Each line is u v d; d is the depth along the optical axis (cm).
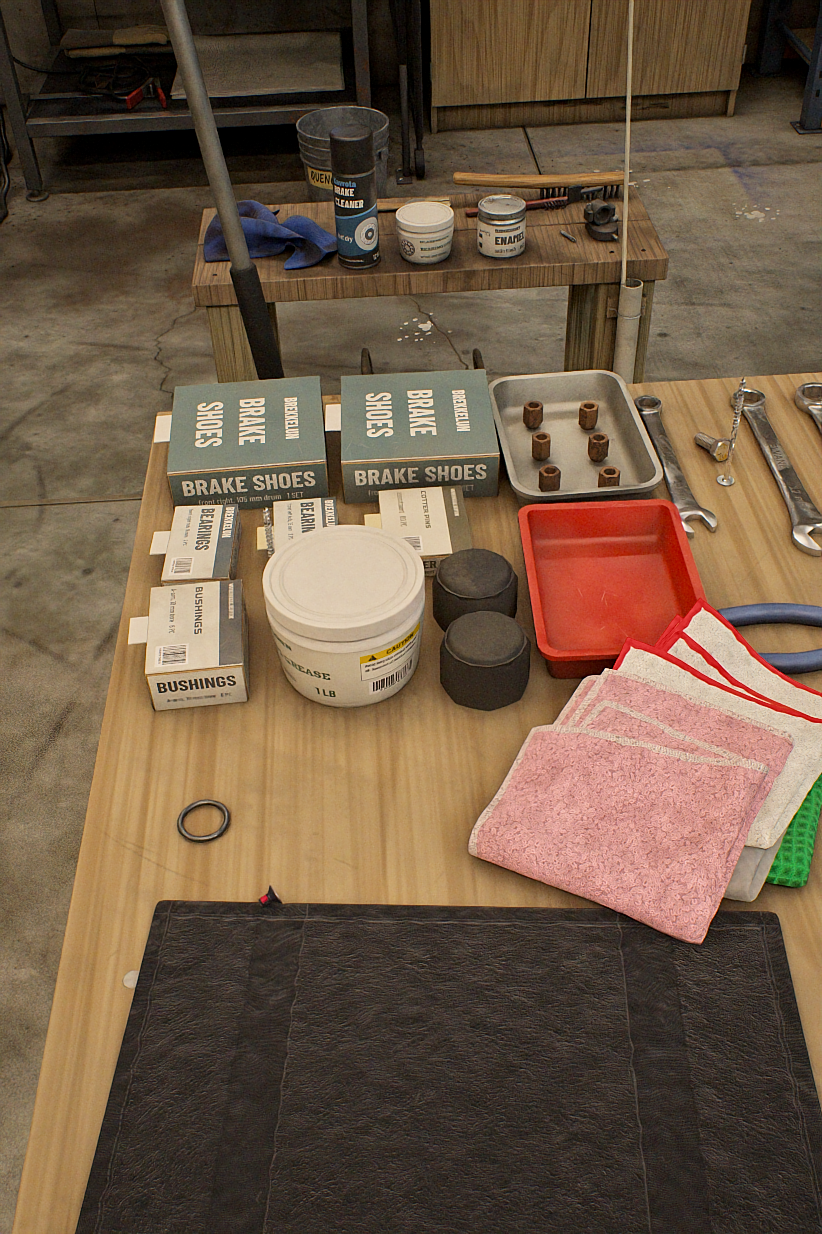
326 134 319.9
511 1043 58.9
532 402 98.2
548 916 64.2
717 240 304.5
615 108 365.4
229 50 360.5
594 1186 53.7
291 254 193.1
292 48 360.2
